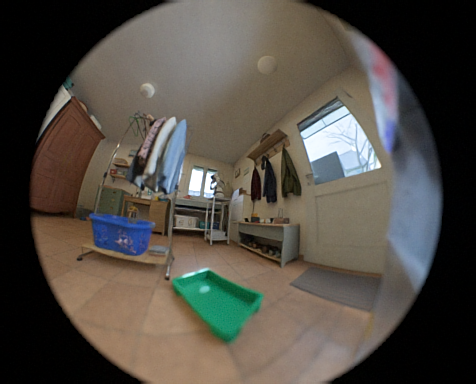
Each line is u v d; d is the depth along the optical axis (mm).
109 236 388
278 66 646
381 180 337
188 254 1073
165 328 155
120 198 1448
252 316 294
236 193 2335
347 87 402
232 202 2415
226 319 272
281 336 162
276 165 1612
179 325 193
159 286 401
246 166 2595
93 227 312
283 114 1439
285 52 438
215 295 446
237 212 2103
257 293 403
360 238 460
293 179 1206
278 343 133
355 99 385
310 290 408
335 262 595
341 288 310
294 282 543
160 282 442
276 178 1584
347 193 635
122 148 1785
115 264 382
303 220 1059
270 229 1088
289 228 958
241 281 630
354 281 304
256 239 1803
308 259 863
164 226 1793
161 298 312
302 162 1140
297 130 1205
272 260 1043
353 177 577
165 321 187
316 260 778
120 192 1441
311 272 626
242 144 2453
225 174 3309
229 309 340
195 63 628
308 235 946
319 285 427
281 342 135
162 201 1830
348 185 623
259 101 1265
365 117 362
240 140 2308
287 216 1290
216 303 377
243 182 2608
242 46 448
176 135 670
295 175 1169
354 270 414
